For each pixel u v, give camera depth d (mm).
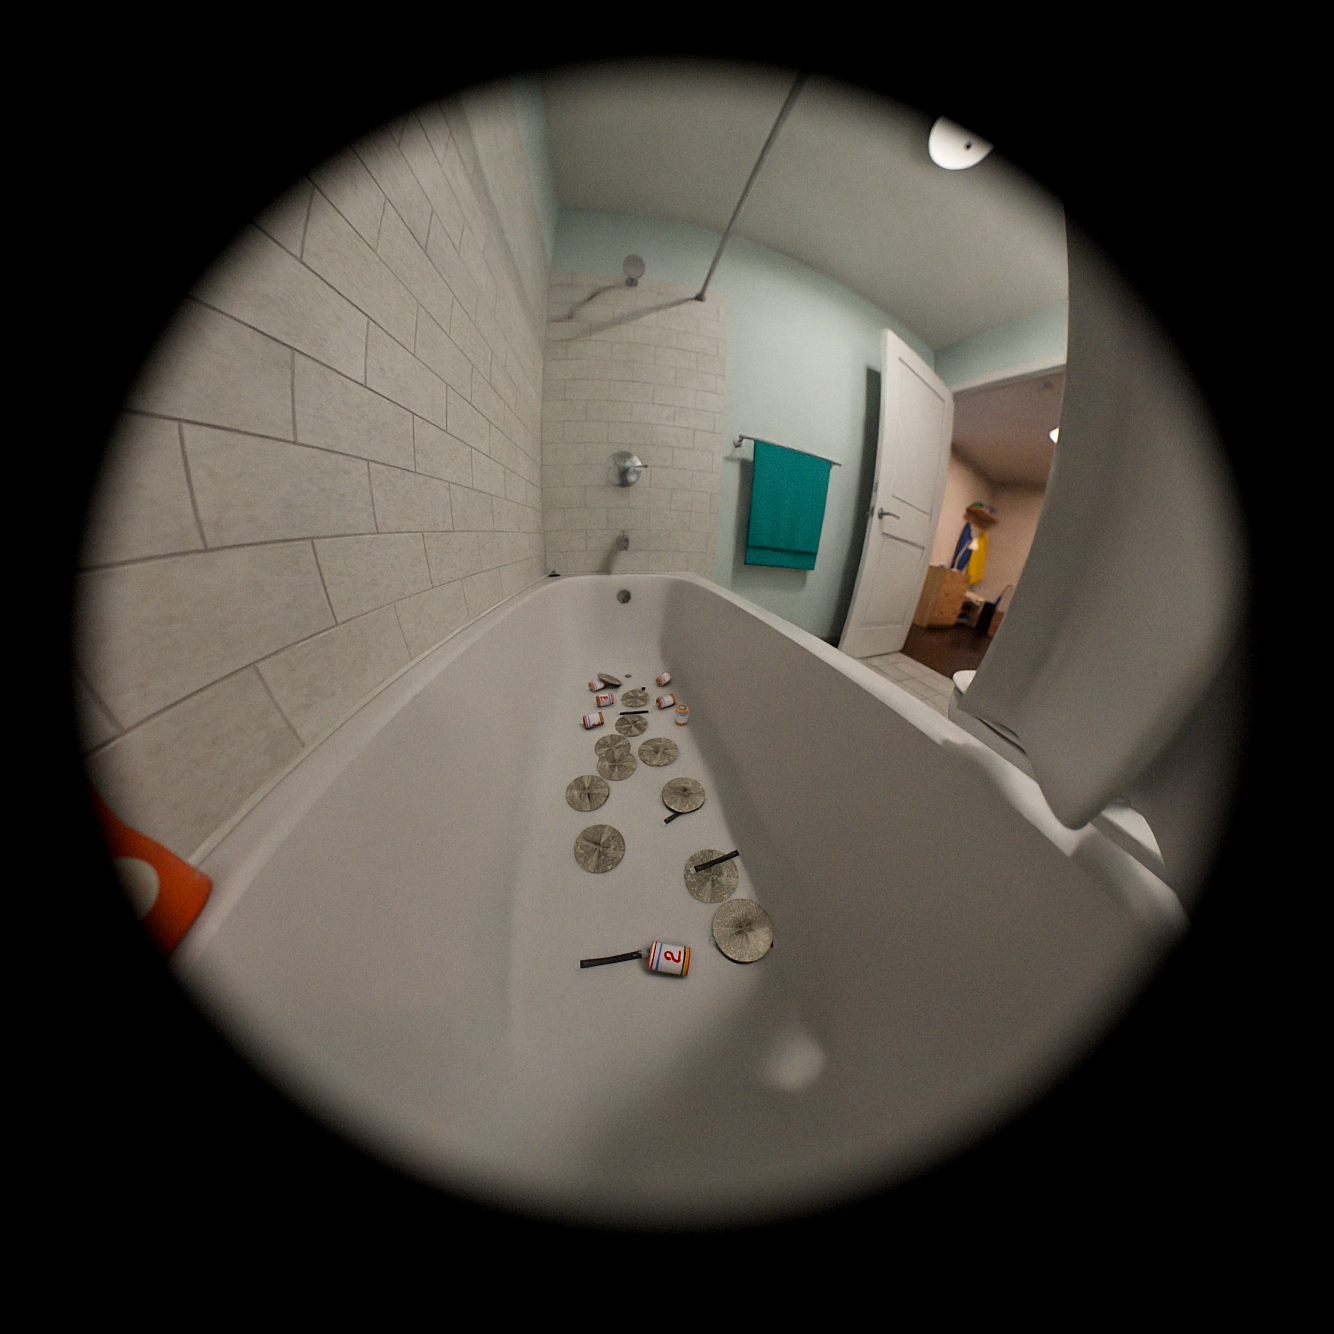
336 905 84
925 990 106
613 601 1172
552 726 712
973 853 135
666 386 883
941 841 170
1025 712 146
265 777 89
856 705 324
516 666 592
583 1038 144
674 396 909
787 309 744
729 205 380
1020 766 251
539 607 801
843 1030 129
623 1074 111
